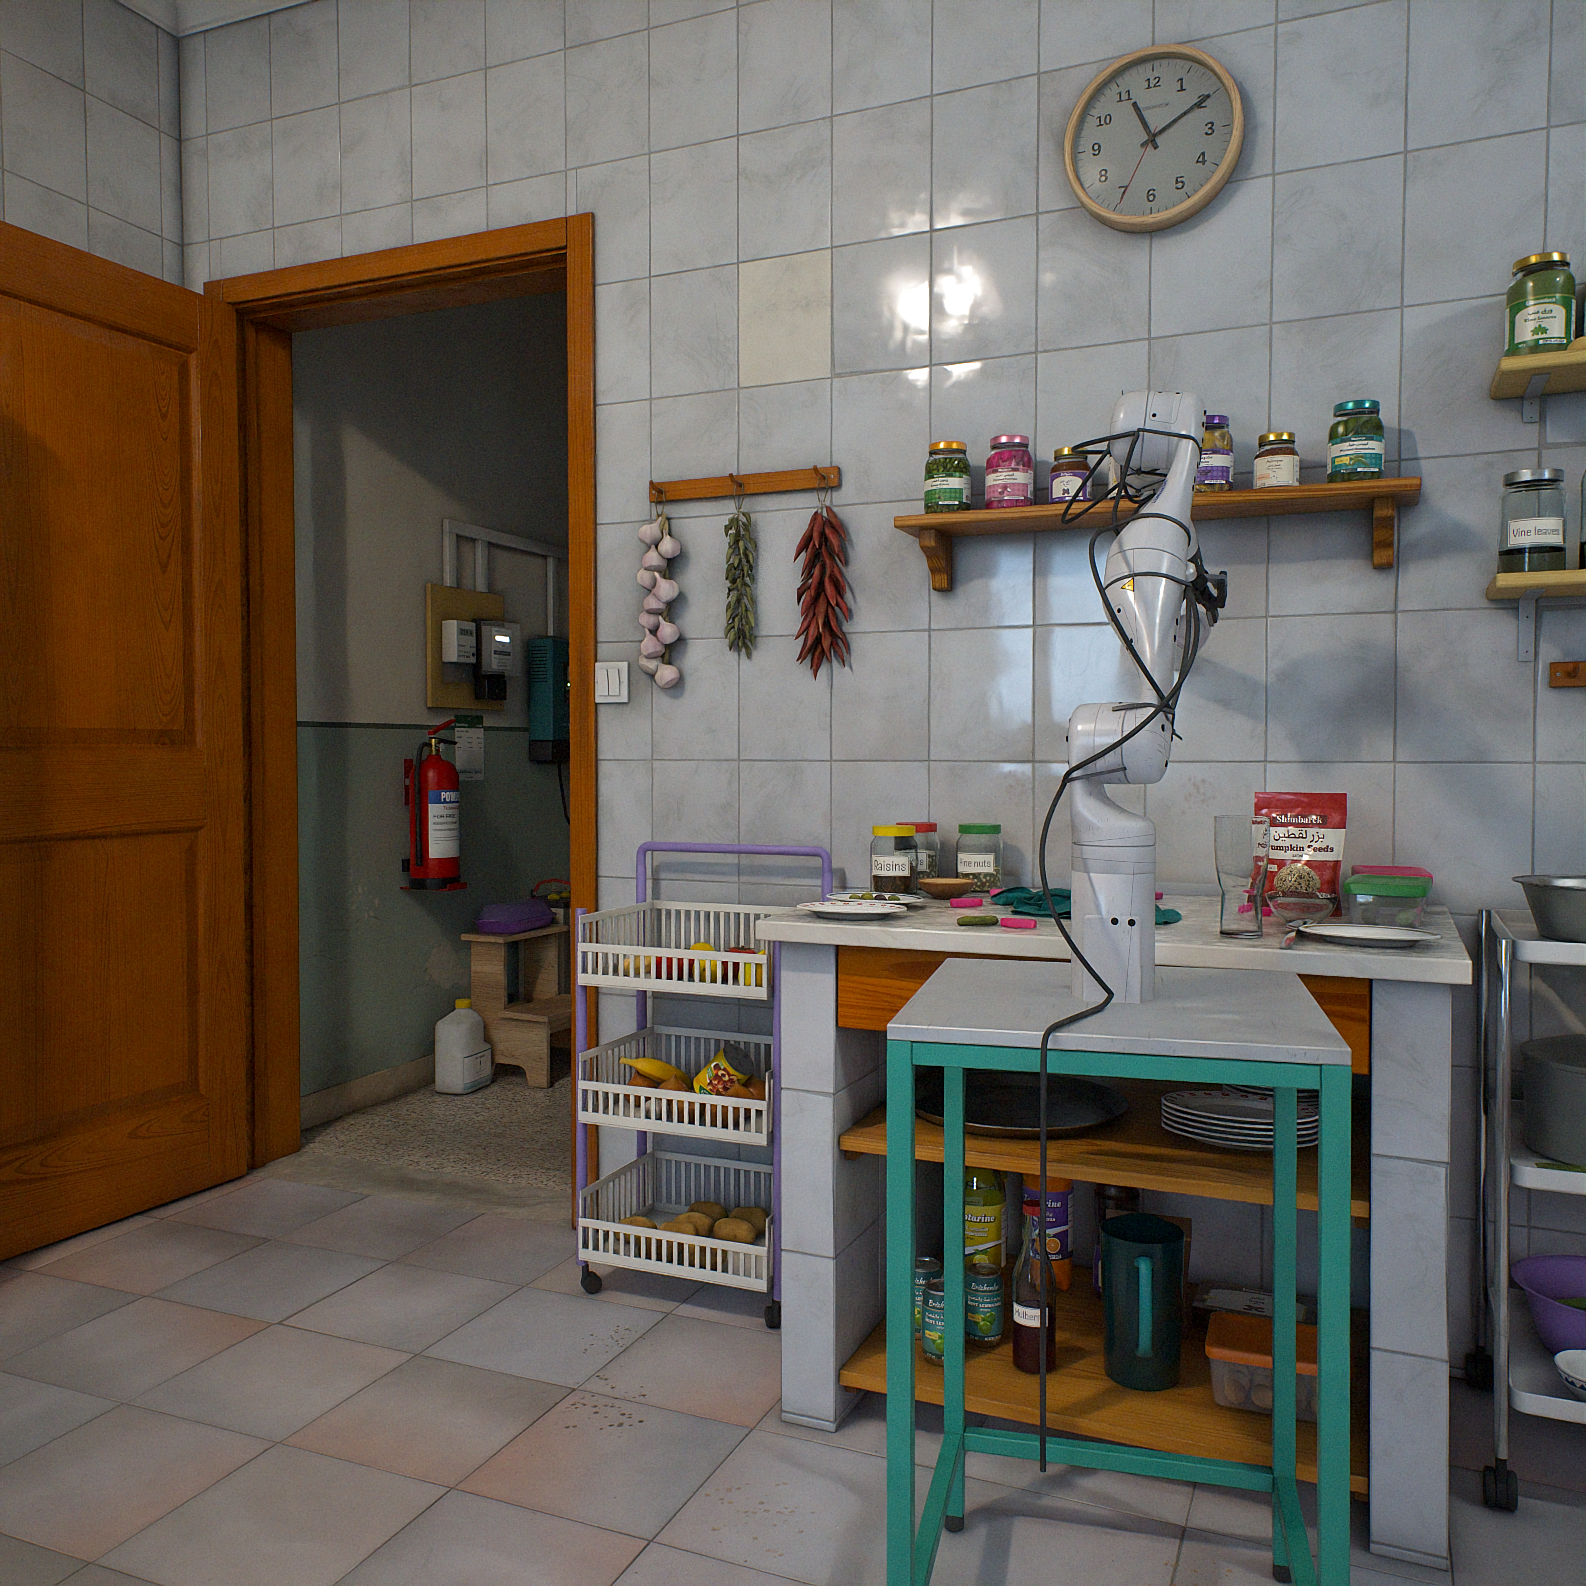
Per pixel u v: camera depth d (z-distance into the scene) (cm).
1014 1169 194.3
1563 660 215.4
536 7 288.6
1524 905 218.4
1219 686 236.2
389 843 401.2
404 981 408.2
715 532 274.9
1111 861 147.7
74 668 286.2
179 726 309.5
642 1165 275.8
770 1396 216.8
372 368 392.6
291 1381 222.6
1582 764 214.8
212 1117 318.8
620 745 285.1
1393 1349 173.6
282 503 341.3
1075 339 244.8
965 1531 179.8
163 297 304.5
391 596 400.9
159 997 305.8
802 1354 207.0
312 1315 248.3
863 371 261.3
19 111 291.5
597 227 284.0
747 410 271.3
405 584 406.6
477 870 440.7
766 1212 267.3
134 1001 300.1
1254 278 232.4
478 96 295.1
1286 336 230.5
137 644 299.6
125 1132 298.3
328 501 376.6
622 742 284.9
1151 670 149.2
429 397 416.2
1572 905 194.6
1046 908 211.7
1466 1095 222.5
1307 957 171.7
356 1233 290.0
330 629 377.7
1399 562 224.4
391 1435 205.0
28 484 276.8
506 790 454.9
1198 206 233.4
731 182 271.3
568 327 285.9
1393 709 225.3
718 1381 221.9
